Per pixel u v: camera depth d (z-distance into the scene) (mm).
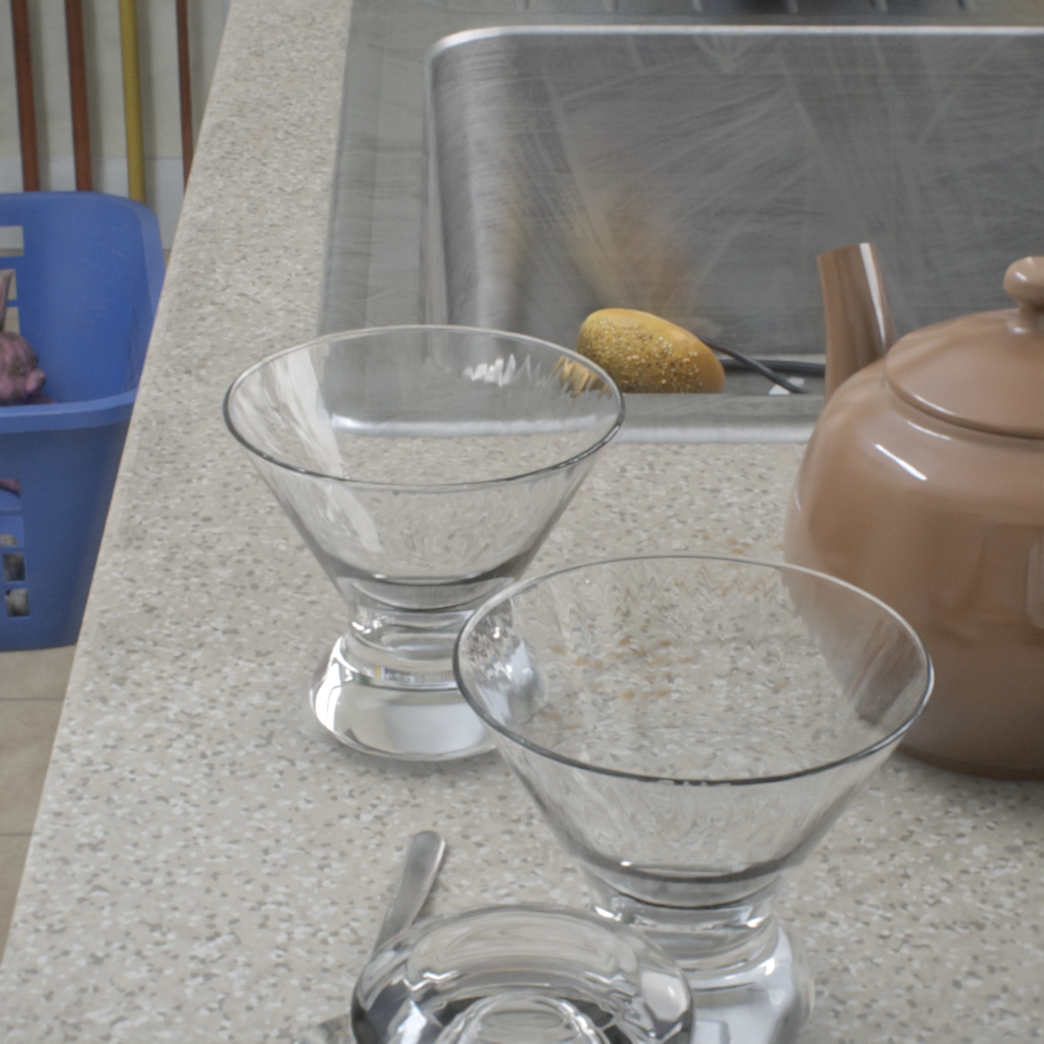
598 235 1437
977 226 1439
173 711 807
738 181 1428
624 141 1419
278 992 688
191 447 965
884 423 755
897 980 695
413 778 776
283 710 808
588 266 1443
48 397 3106
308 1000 686
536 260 1441
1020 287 749
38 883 729
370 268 1107
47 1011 681
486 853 744
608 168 1424
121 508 923
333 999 686
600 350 1363
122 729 798
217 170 1213
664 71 1405
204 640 845
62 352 3092
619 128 1416
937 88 1411
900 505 739
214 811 761
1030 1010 684
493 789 772
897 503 740
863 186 1430
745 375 1450
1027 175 1429
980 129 1420
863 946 708
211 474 946
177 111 3582
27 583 2664
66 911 718
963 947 708
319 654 838
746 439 972
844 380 850
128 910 719
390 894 726
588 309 1452
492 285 1438
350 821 757
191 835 750
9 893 2345
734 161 1424
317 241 1139
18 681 2658
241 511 922
